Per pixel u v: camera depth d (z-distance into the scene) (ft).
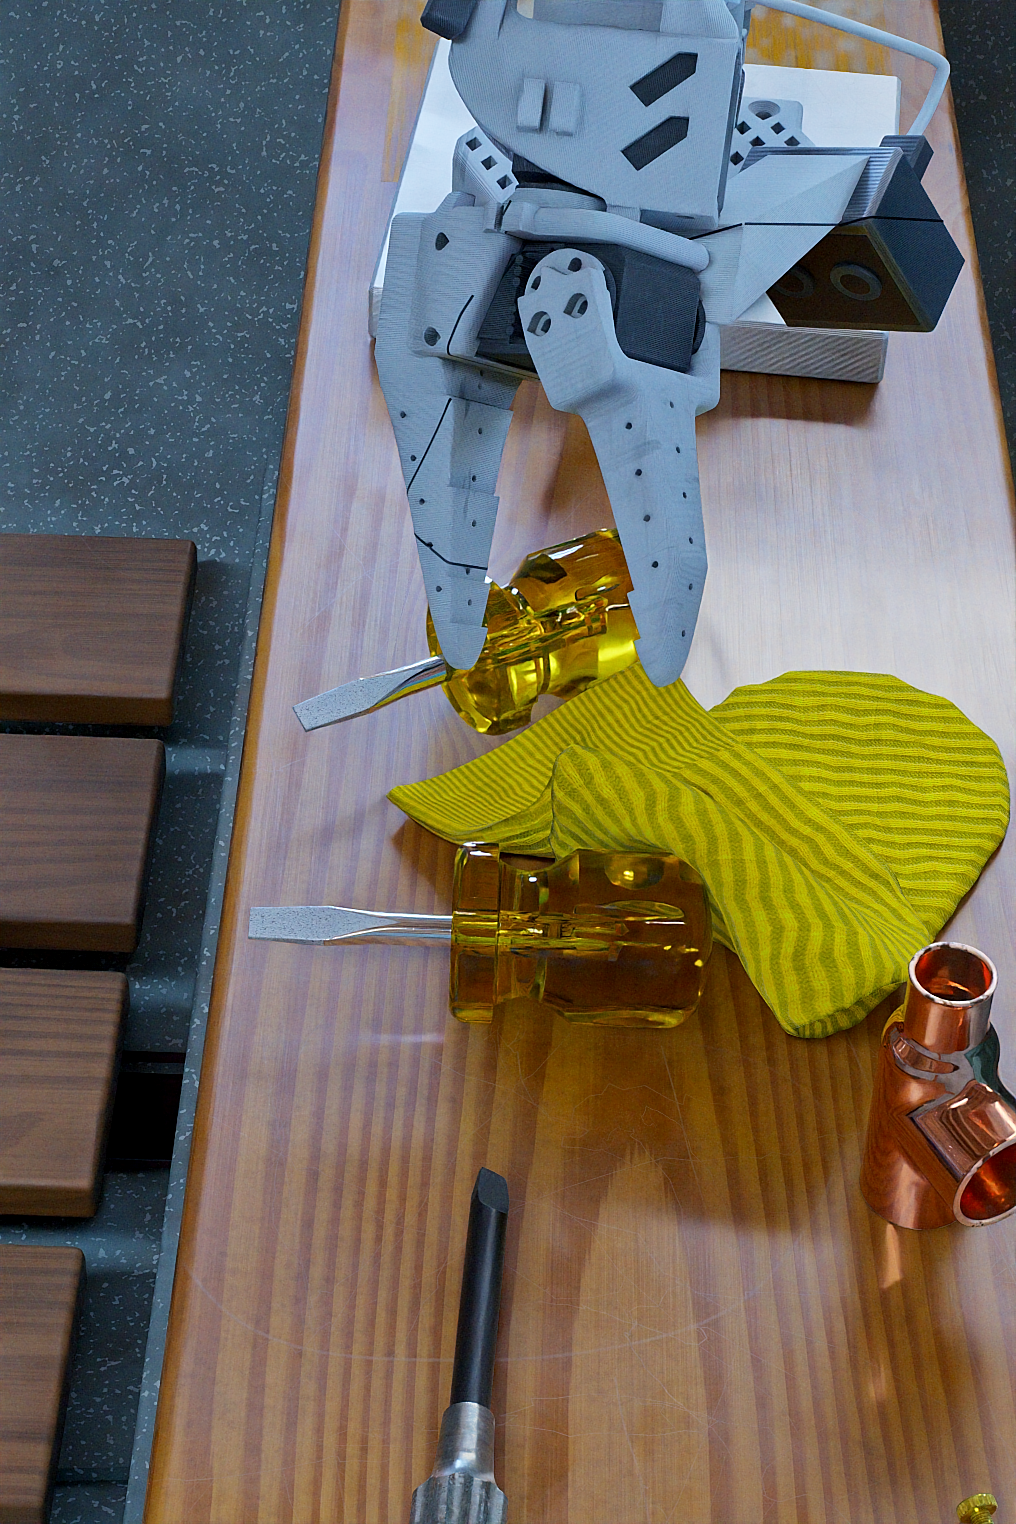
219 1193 2.184
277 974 2.342
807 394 2.914
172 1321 2.109
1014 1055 2.303
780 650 2.638
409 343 2.307
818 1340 2.105
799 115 3.063
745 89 3.206
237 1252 2.146
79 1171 3.049
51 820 3.415
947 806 2.478
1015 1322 2.121
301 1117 2.238
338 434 2.846
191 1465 2.016
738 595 2.691
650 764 2.487
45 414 4.096
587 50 2.250
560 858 2.355
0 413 4.103
